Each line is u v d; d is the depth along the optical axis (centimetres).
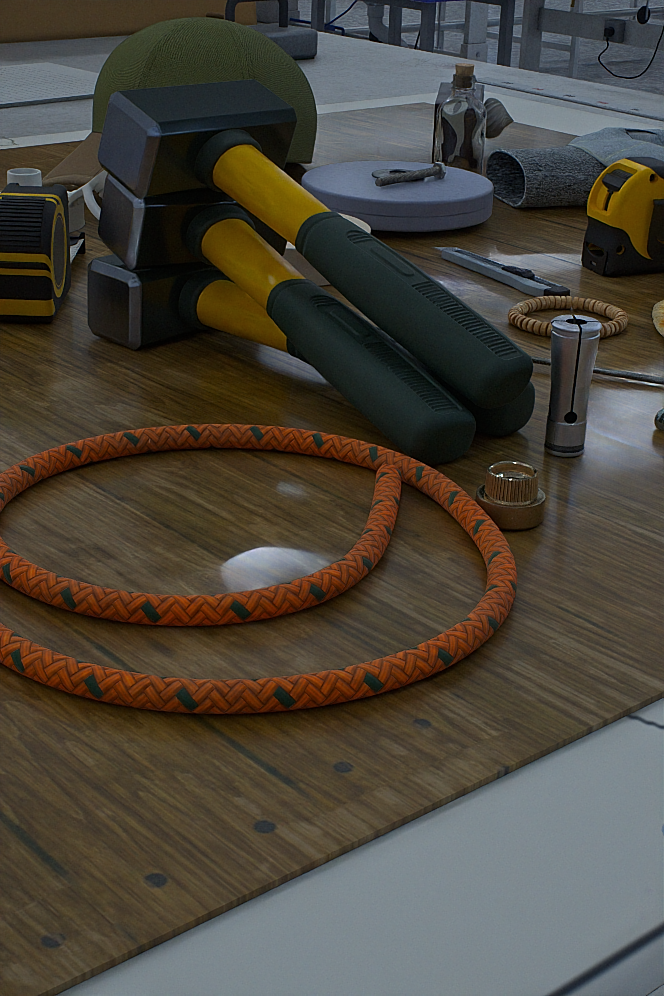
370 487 70.9
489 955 42.4
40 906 43.1
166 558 63.4
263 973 41.4
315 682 52.7
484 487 68.4
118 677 52.4
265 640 57.4
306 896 44.4
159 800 47.9
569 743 52.2
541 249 111.7
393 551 64.8
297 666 55.8
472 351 73.0
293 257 99.5
